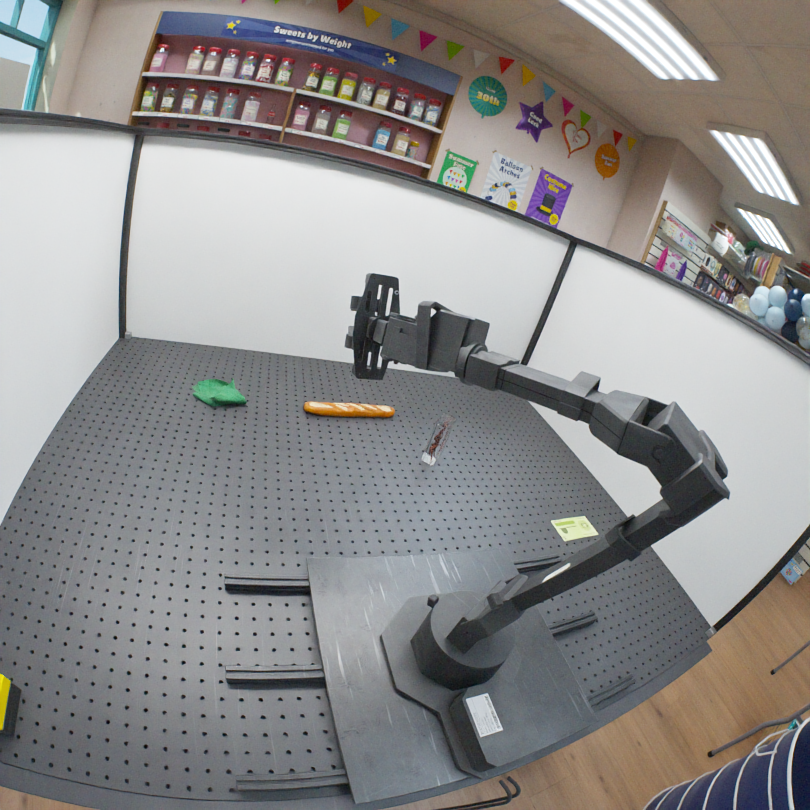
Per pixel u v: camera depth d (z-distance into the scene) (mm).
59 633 327
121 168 712
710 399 773
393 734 372
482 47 2388
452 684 432
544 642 546
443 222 1119
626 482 990
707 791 503
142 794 212
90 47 1451
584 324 1208
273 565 578
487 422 1210
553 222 3491
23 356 476
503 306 1332
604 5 1286
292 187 951
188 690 356
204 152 826
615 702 476
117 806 183
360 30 2108
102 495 552
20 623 300
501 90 2635
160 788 228
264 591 529
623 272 1056
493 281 1270
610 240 3763
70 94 1598
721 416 740
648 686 506
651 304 958
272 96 2236
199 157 828
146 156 774
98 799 178
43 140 359
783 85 1049
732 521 670
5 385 424
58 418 641
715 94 1651
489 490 916
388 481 845
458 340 390
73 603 374
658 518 278
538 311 1381
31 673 257
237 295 1068
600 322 1142
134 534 521
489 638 453
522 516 867
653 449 253
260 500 687
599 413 294
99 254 737
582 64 2284
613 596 697
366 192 1014
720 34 1027
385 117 2564
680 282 847
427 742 370
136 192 817
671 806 569
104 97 1752
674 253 3361
